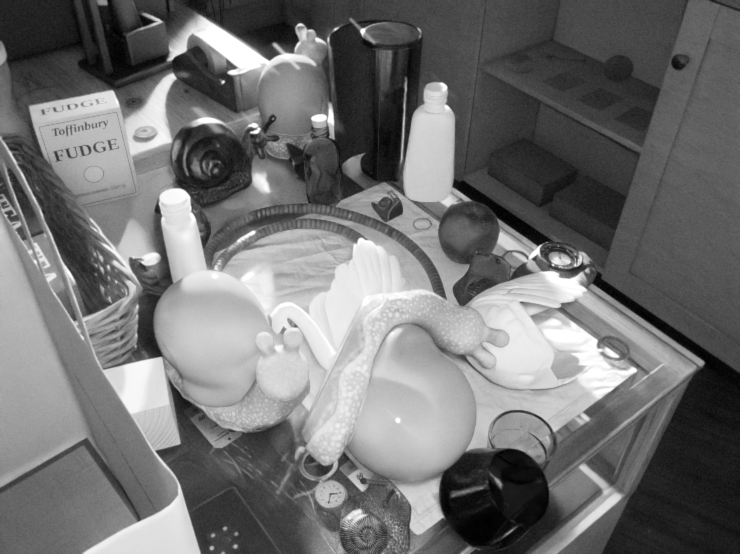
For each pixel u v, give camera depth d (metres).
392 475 0.474
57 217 0.719
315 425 0.460
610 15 2.006
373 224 0.756
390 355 0.473
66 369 0.501
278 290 0.690
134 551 0.265
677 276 1.774
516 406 0.591
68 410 0.534
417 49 0.737
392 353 0.475
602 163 2.244
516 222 2.256
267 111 0.822
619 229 1.853
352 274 0.564
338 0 2.529
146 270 0.696
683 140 1.607
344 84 0.798
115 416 0.346
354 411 0.460
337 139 0.784
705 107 1.532
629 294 1.916
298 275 0.706
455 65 2.114
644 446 0.709
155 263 0.714
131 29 0.995
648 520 1.525
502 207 2.281
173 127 0.913
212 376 0.530
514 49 2.113
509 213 2.265
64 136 0.722
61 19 1.044
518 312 0.550
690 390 1.794
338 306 0.554
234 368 0.530
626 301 2.014
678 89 1.557
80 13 0.962
